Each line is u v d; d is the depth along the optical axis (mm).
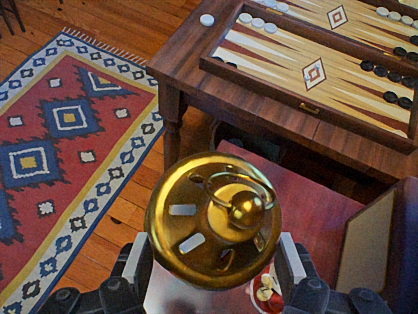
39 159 1408
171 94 830
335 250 523
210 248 142
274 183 571
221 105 747
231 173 150
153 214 160
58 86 1614
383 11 947
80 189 1362
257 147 1550
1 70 1629
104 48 1785
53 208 1309
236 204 121
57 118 1522
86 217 1306
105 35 1836
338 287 468
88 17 1893
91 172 1406
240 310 463
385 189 751
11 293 1143
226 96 737
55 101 1567
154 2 2029
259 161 590
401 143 692
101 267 1224
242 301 469
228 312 460
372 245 420
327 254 519
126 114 1578
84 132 1501
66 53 1729
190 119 1613
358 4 965
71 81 1640
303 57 822
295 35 861
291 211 548
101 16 1910
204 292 469
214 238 137
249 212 119
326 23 902
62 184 1364
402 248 362
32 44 1740
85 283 1190
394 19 938
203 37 826
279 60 807
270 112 729
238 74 732
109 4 1971
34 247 1227
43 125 1494
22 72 1632
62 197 1335
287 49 830
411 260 355
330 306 135
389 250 377
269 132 807
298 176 584
